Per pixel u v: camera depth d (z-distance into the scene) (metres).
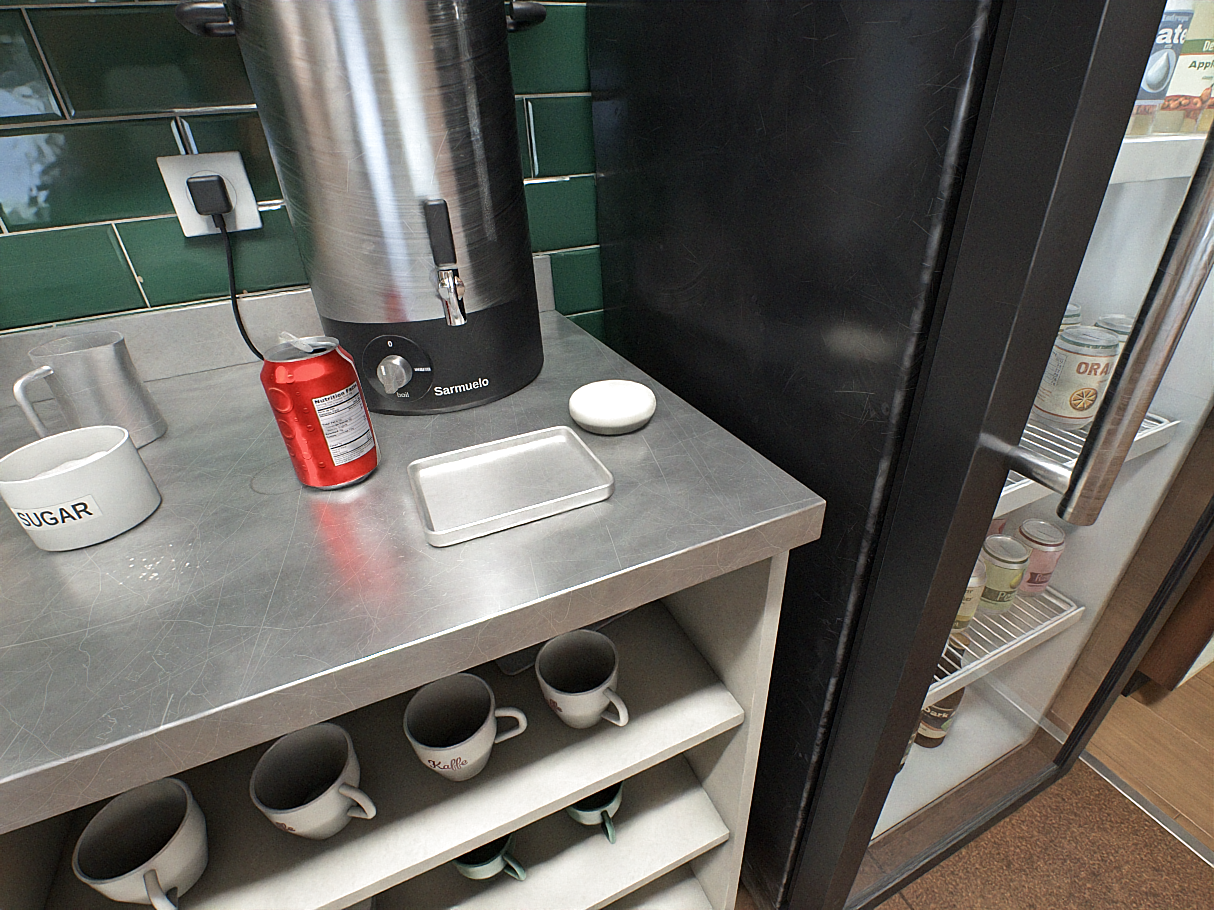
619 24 0.629
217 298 0.699
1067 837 1.002
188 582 0.363
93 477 0.388
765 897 0.873
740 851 0.718
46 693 0.290
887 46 0.350
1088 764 1.113
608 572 0.353
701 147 0.551
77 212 0.605
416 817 0.500
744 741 0.595
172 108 0.600
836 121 0.400
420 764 0.543
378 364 0.533
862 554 0.490
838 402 0.470
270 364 0.400
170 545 0.397
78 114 0.571
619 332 0.846
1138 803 1.040
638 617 0.695
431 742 0.541
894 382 0.413
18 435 0.575
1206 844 0.972
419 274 0.494
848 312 0.436
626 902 0.859
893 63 0.349
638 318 0.776
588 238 0.858
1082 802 1.052
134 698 0.286
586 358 0.681
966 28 0.305
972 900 0.930
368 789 0.524
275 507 0.434
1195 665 1.158
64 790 0.263
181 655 0.310
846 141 0.397
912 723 0.543
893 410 0.421
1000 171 0.309
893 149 0.365
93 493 0.390
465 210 0.489
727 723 0.572
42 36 0.534
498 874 0.649
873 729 0.532
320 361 0.405
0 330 0.622
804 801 0.691
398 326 0.514
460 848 0.482
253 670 0.299
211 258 0.676
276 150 0.468
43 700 0.286
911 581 0.445
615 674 0.541
